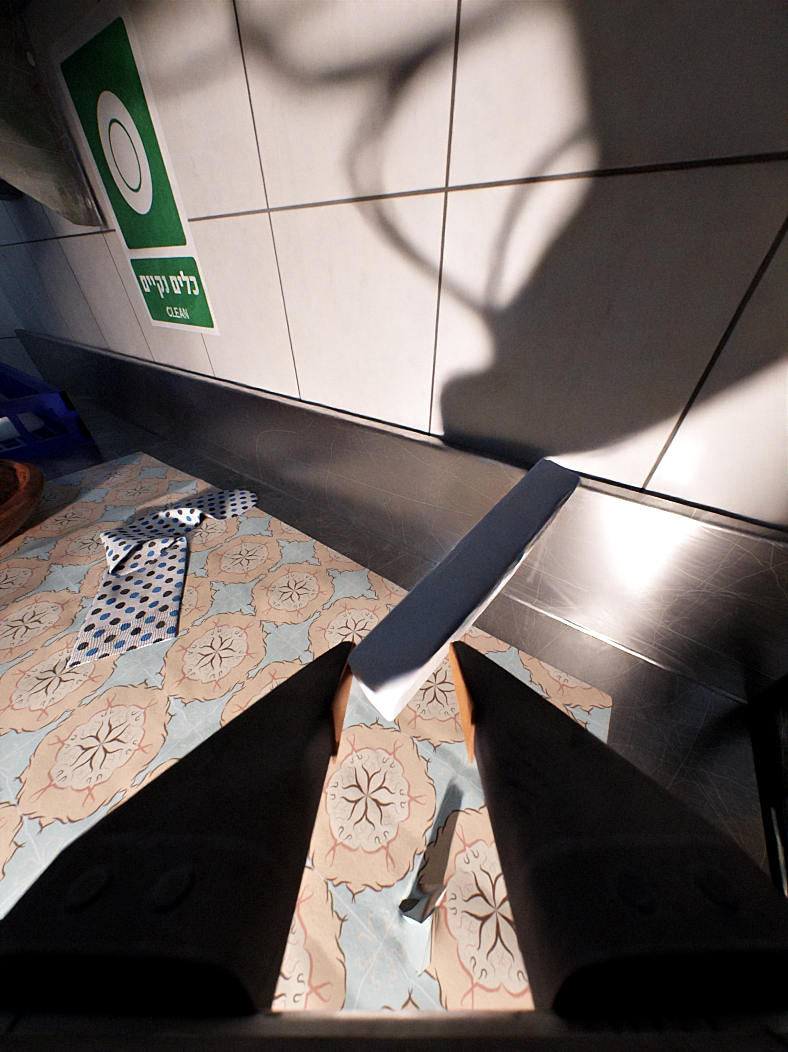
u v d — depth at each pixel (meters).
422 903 0.178
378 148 0.241
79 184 0.444
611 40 0.162
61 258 0.603
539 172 0.201
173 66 0.296
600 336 0.225
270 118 0.273
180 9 0.267
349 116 0.241
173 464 0.596
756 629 0.238
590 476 0.276
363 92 0.229
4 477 0.467
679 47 0.153
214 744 0.070
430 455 0.325
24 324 0.927
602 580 0.289
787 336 0.179
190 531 0.440
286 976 0.160
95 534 0.431
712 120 0.158
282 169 0.289
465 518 0.341
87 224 0.468
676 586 0.255
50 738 0.241
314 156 0.269
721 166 0.163
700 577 0.242
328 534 0.442
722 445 0.218
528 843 0.052
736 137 0.157
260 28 0.243
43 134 0.409
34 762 0.229
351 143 0.249
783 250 0.166
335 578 0.376
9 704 0.259
